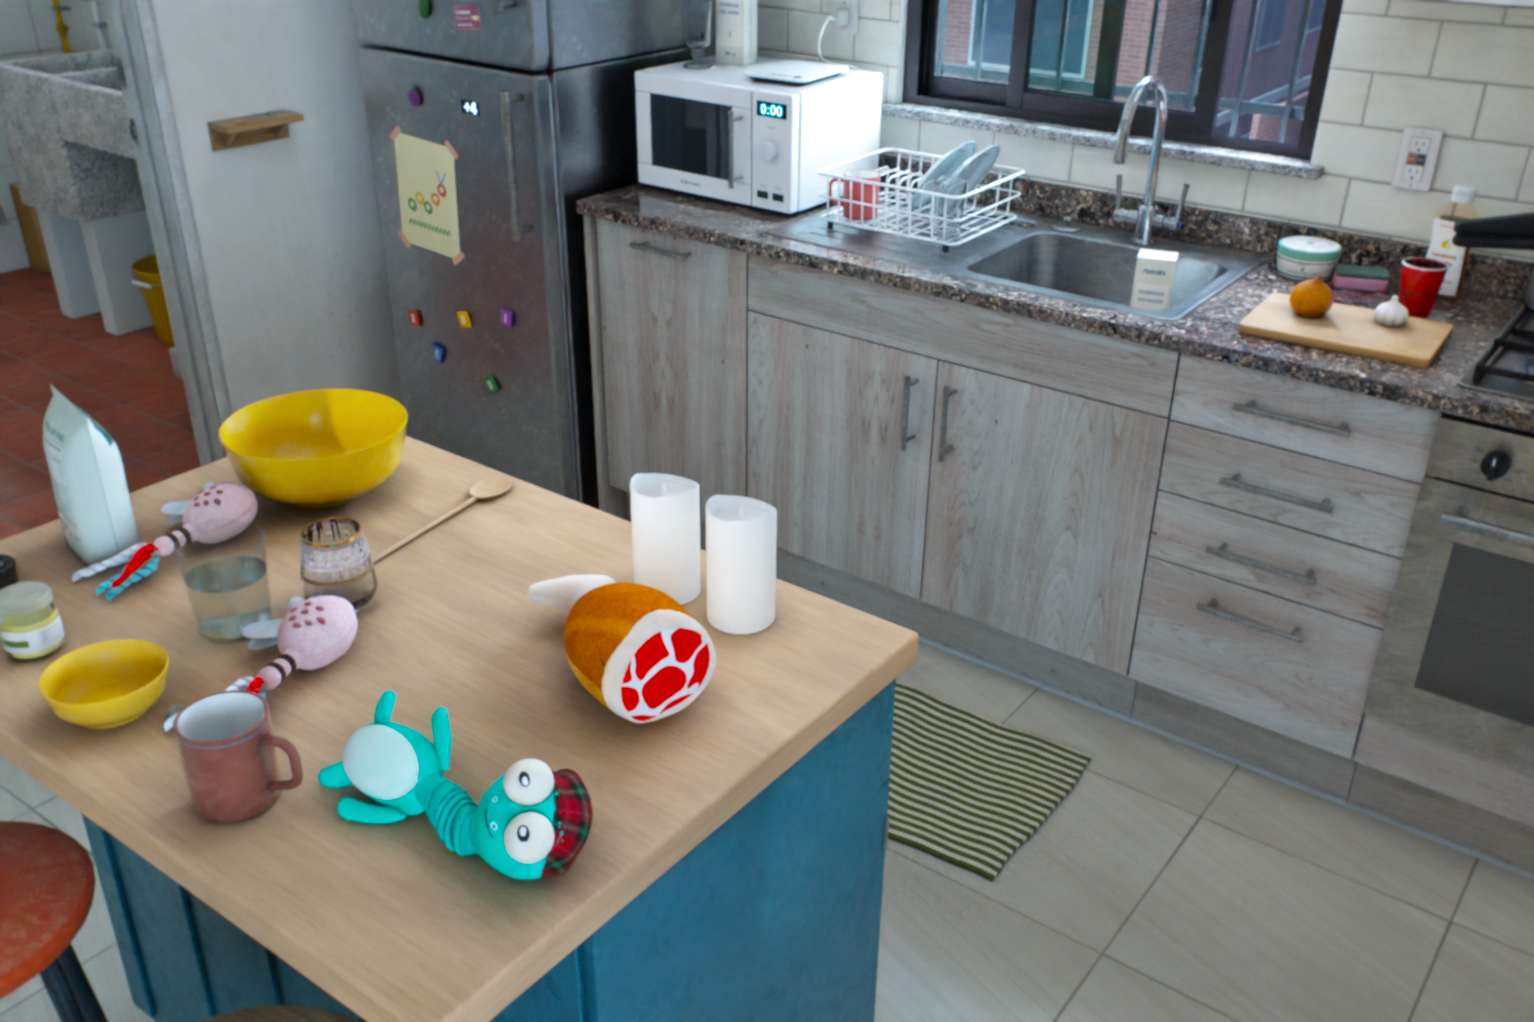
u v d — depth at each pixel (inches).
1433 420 89.54
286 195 143.05
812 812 60.10
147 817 50.12
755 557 59.84
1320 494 95.91
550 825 45.60
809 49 134.71
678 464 133.96
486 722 55.44
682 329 126.92
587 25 123.87
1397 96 105.03
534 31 119.08
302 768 52.70
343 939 44.87
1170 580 105.60
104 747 53.75
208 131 134.19
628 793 51.58
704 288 123.40
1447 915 96.40
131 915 77.28
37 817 103.60
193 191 134.70
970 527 115.28
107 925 93.85
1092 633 111.79
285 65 138.78
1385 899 97.68
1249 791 108.05
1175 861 100.73
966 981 90.14
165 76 128.79
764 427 125.25
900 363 113.38
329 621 57.90
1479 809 100.27
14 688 57.22
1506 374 87.29
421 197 135.61
